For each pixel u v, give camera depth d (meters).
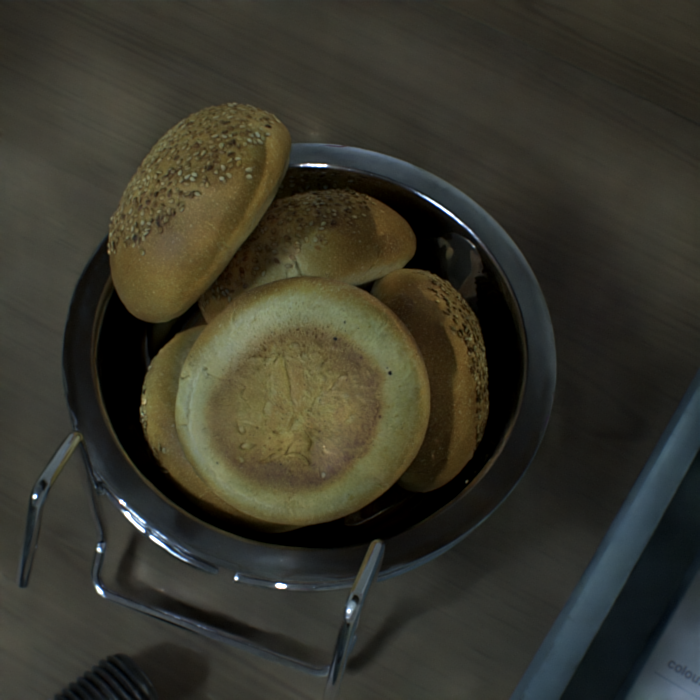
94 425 0.438
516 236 0.540
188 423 0.414
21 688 0.452
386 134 0.558
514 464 0.439
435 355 0.431
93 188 0.540
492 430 0.464
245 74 0.568
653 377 0.515
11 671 0.454
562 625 0.384
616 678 0.456
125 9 0.580
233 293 0.445
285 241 0.440
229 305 0.413
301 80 0.568
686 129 0.567
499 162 0.555
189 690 0.455
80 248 0.528
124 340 0.475
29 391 0.500
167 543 0.425
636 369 0.516
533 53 0.581
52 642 0.460
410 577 0.476
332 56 0.574
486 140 0.559
